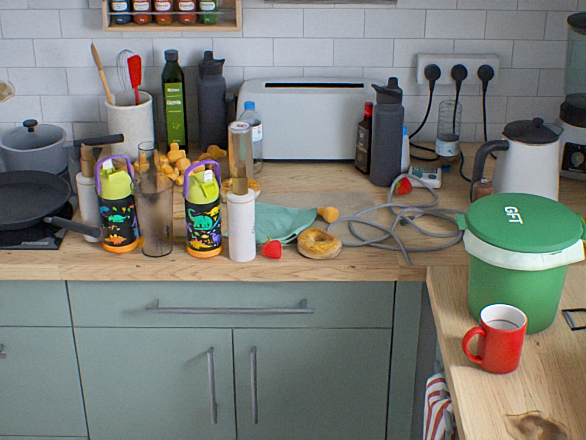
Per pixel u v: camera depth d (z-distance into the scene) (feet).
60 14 7.534
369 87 7.547
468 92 7.892
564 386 5.229
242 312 6.505
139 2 7.322
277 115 7.485
